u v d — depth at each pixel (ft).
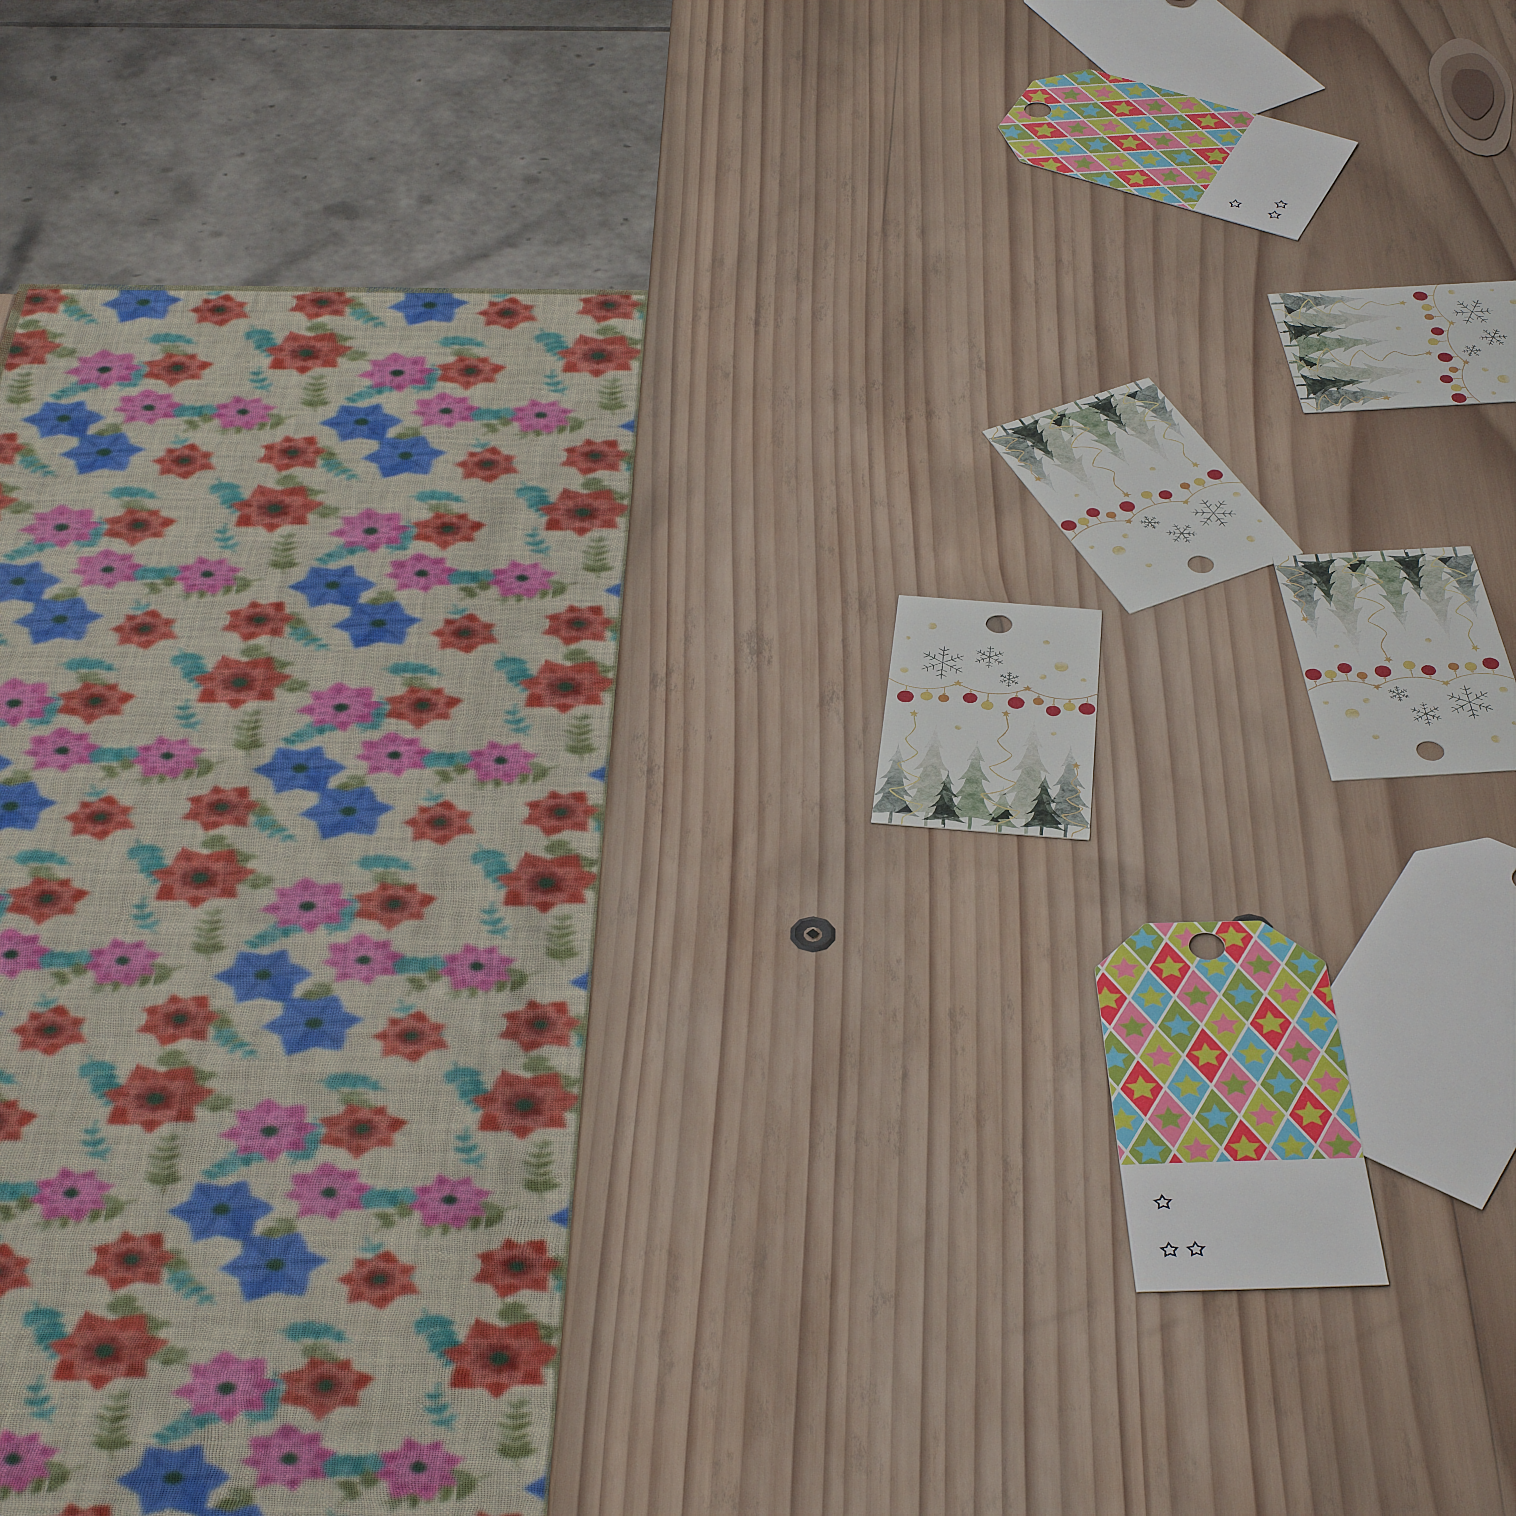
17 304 3.690
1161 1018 2.177
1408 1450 1.940
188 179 6.047
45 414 3.548
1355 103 2.950
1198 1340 1.998
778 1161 2.099
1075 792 2.330
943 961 2.220
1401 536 2.527
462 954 2.984
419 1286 2.721
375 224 5.940
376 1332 2.688
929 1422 1.957
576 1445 1.948
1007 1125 2.118
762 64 3.005
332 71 6.299
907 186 2.865
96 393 3.574
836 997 2.197
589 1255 2.047
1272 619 2.461
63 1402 2.642
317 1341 2.682
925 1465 1.936
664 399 2.656
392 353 3.619
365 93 6.244
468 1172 2.805
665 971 2.215
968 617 2.463
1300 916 2.246
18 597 3.337
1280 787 2.335
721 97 2.967
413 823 3.103
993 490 2.571
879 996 2.198
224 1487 2.584
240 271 5.842
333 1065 2.891
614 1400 1.971
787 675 2.422
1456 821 2.309
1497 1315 2.009
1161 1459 1.938
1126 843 2.297
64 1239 2.759
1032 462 2.593
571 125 6.160
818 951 2.227
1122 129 2.919
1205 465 2.588
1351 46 3.017
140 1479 2.590
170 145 6.126
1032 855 2.289
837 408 2.646
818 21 3.056
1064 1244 2.050
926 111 2.948
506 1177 2.801
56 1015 2.936
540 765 3.157
